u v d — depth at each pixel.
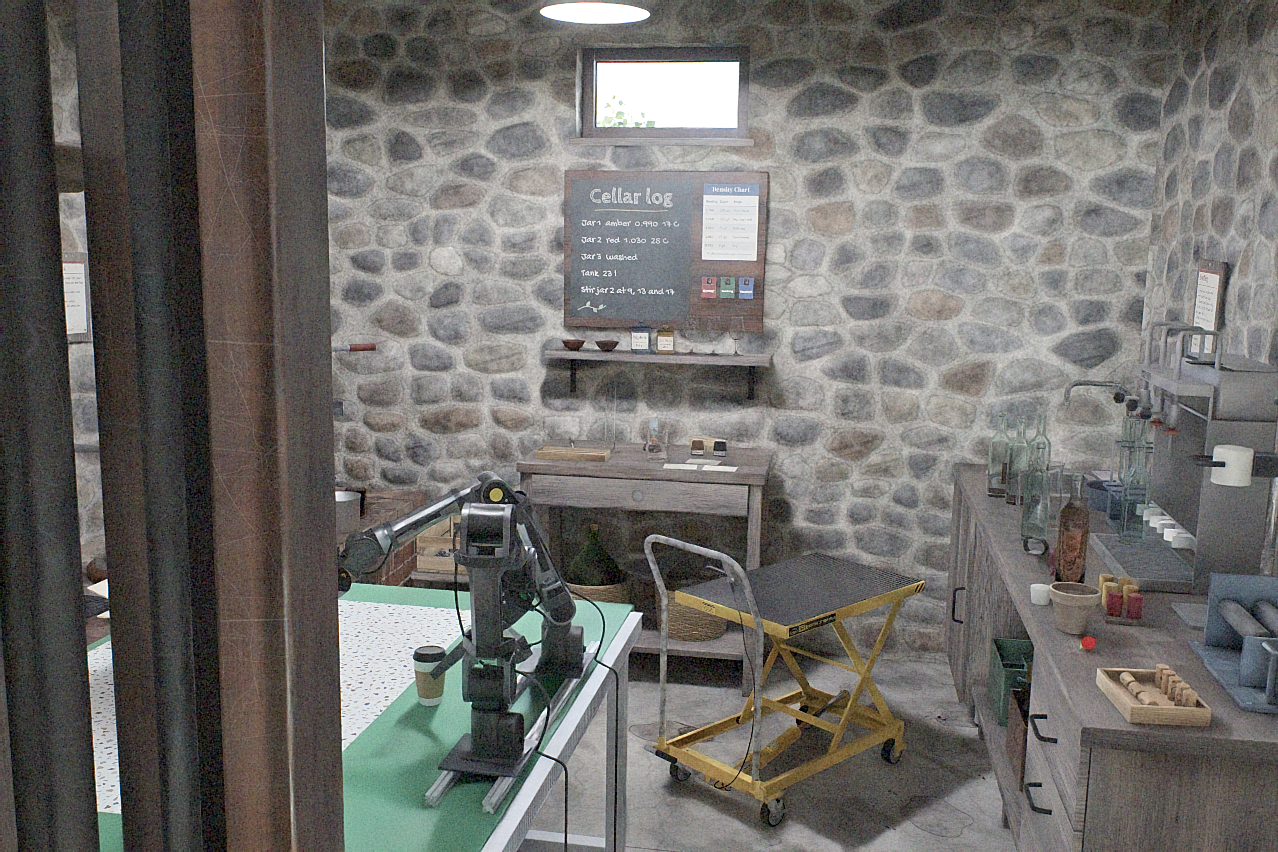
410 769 2.013
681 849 3.403
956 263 4.644
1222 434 2.962
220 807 0.452
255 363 0.397
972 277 4.631
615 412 4.974
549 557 2.348
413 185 4.949
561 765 2.119
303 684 0.426
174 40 0.399
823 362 4.794
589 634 2.698
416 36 4.859
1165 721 2.221
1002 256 4.614
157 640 0.351
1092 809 2.252
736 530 4.971
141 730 0.428
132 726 0.429
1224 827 2.215
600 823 3.544
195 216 0.416
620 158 4.788
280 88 0.388
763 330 4.807
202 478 0.429
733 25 4.645
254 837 0.427
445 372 5.075
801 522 4.919
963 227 4.621
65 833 0.301
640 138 4.761
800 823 3.565
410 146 4.929
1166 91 4.384
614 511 5.047
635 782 3.810
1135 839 2.247
